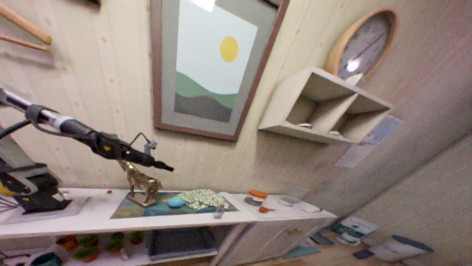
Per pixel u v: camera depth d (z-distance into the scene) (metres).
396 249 1.116
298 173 0.848
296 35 0.402
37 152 0.457
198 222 0.426
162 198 0.573
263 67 0.420
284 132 0.570
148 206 0.470
